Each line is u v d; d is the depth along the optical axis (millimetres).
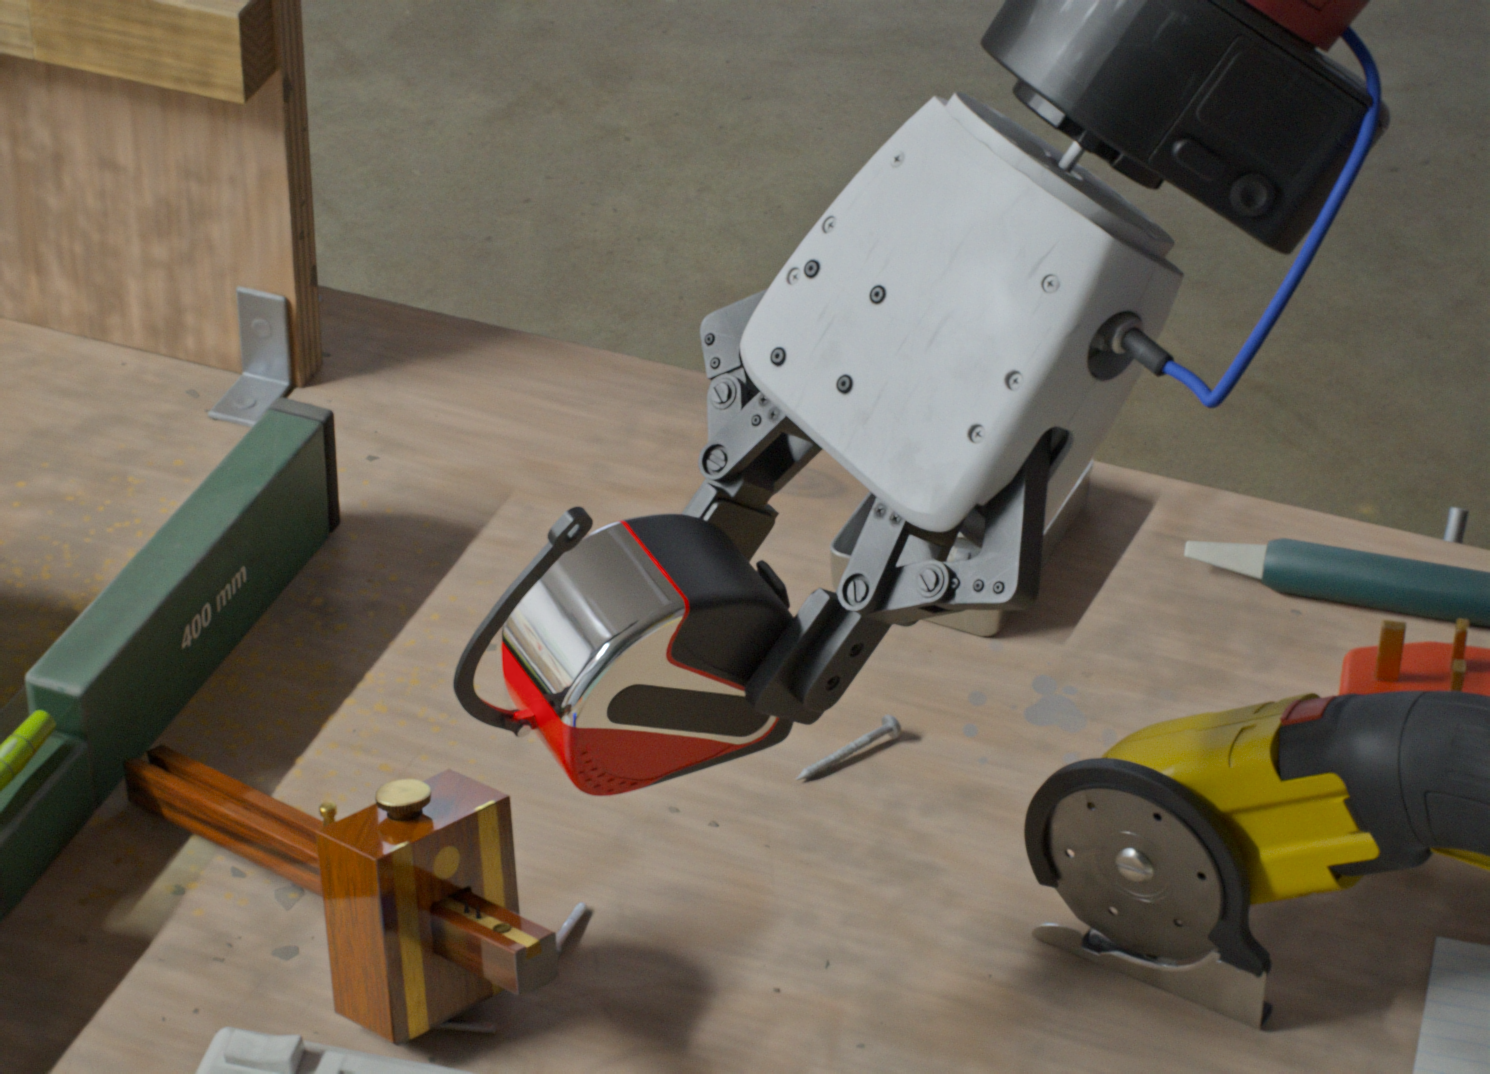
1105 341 1057
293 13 1355
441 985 1146
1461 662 1243
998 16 1066
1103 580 1346
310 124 3168
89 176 1418
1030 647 1315
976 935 1198
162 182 1406
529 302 2955
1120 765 1137
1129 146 1038
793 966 1186
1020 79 1046
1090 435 1073
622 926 1200
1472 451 2807
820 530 1369
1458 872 1224
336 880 1132
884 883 1217
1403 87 3235
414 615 1326
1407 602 1323
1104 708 1289
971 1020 1167
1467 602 1317
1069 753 1270
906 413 1067
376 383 1441
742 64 3256
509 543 1360
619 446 1409
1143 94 1033
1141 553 1359
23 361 1450
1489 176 3120
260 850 1193
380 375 1445
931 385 1063
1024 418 1051
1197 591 1342
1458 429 2829
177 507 1376
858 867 1223
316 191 3083
